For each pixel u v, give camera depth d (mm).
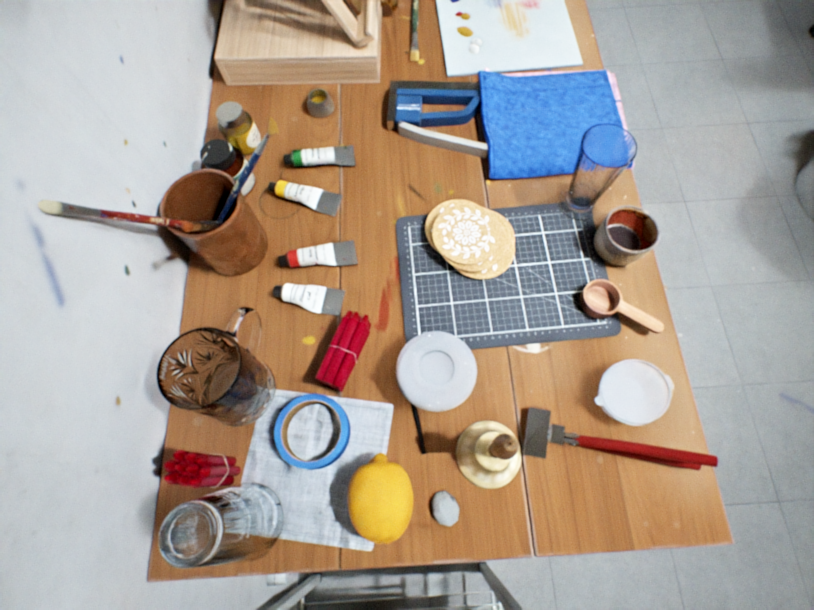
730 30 1947
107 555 487
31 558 394
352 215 719
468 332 645
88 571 459
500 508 566
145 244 592
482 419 605
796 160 1707
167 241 646
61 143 458
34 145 424
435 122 769
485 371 628
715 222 1618
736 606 1208
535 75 795
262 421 607
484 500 570
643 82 1852
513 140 745
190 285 681
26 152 415
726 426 1371
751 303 1509
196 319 661
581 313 652
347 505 569
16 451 386
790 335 1468
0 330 378
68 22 478
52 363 430
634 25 1966
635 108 1806
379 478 516
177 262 670
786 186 1667
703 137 1751
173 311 651
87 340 477
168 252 647
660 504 565
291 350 643
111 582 491
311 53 768
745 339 1465
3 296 383
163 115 656
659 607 1210
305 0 814
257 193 736
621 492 571
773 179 1678
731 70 1868
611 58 1901
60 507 429
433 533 558
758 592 1219
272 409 613
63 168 459
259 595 909
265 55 768
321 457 590
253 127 731
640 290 667
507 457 453
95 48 518
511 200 724
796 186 1653
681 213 1634
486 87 765
